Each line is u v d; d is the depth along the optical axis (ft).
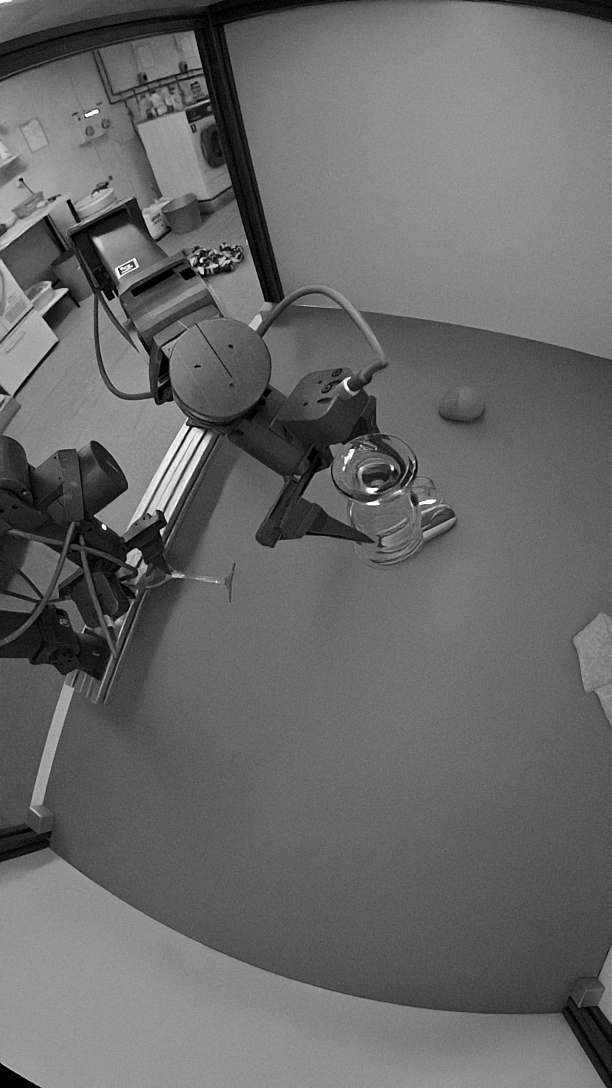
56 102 5.432
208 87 1.447
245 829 1.398
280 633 1.883
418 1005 0.874
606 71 1.065
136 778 1.490
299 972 0.991
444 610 1.912
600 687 1.635
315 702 1.715
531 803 1.420
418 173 1.928
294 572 2.037
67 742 1.547
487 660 1.780
